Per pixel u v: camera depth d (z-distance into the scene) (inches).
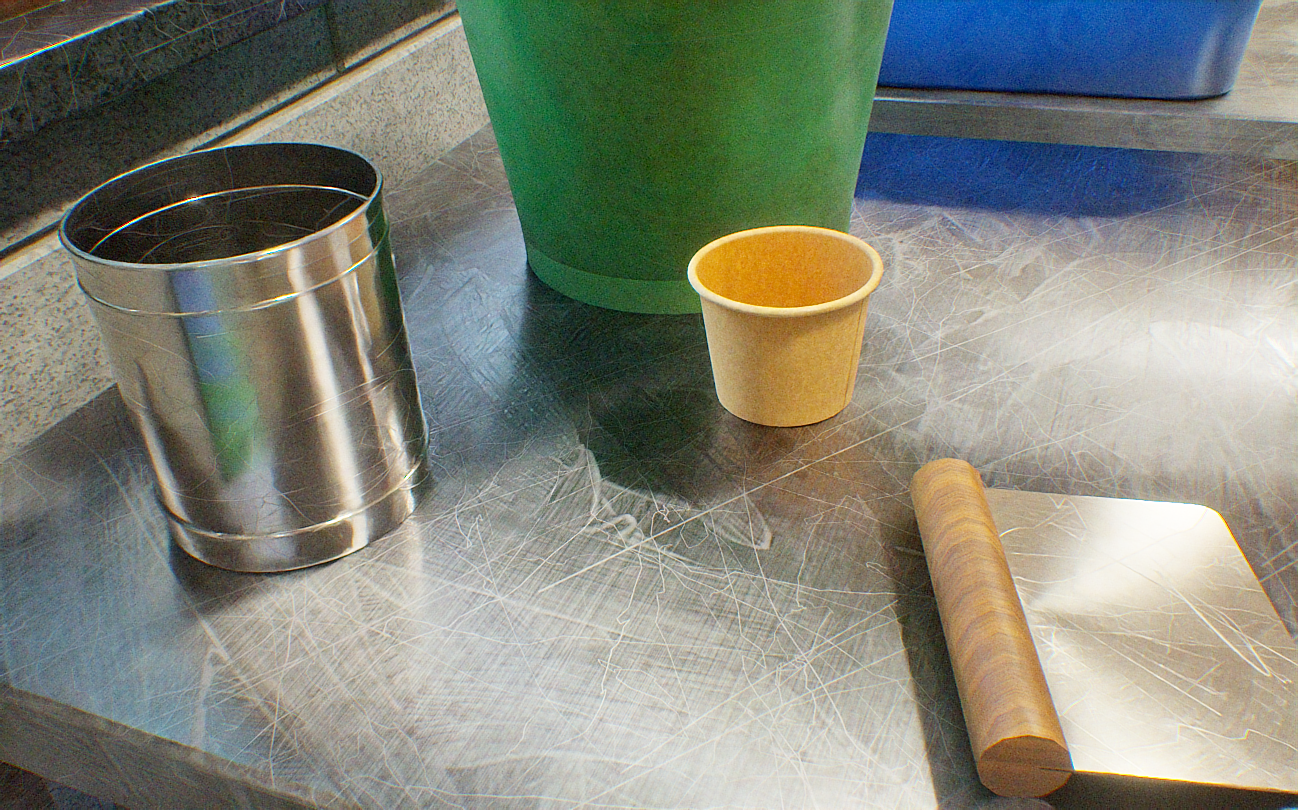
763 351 17.72
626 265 21.53
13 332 21.11
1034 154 26.75
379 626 15.47
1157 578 14.85
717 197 20.42
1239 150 27.68
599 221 21.13
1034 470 17.16
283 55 26.27
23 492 18.71
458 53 32.50
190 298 14.24
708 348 20.78
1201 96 30.54
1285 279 21.19
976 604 13.73
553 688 14.31
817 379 18.01
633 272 21.58
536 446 18.64
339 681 14.71
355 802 13.16
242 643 15.42
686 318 21.76
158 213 17.13
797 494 17.10
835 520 16.54
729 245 19.26
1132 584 14.74
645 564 16.06
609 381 20.11
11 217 20.73
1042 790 12.49
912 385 19.27
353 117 28.76
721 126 19.57
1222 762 12.47
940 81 32.80
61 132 21.38
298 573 16.50
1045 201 24.67
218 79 24.62
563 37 19.04
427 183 28.28
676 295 21.69
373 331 15.71
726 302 17.42
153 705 14.64
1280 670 13.63
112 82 20.70
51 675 15.23
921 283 22.15
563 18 18.81
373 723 14.09
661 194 20.38
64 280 21.91
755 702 13.88
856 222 24.59
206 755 13.92
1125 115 28.28
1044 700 12.59
